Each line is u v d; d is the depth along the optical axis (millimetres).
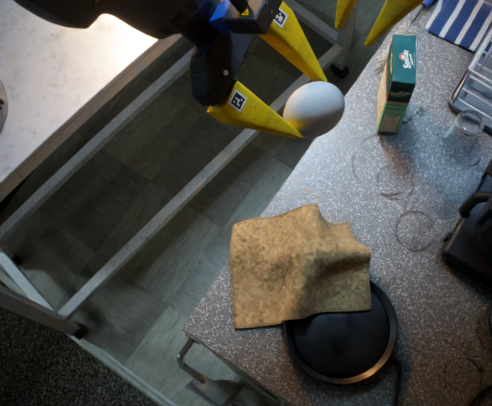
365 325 938
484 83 1055
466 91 1052
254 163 2045
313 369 921
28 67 1107
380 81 1100
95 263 1951
